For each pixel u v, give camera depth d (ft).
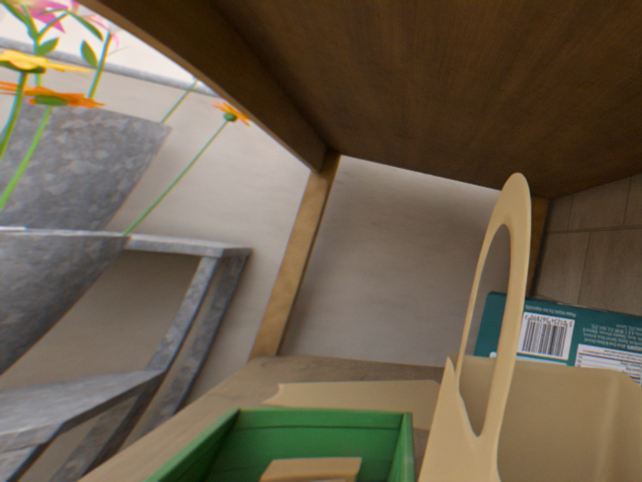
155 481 1.601
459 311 5.202
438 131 3.181
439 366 5.057
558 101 2.216
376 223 5.004
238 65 2.186
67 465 3.443
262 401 3.151
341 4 1.669
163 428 2.748
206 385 4.348
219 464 2.064
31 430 2.922
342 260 4.843
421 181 5.226
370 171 5.048
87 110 3.792
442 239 5.230
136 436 4.208
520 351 1.611
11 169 3.700
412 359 4.968
